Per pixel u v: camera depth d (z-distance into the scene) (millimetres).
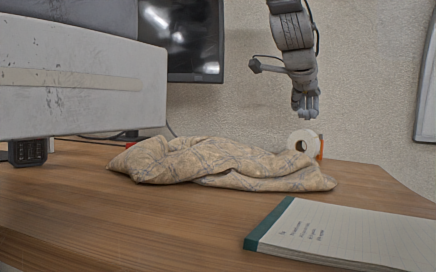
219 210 327
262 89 779
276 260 211
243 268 204
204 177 424
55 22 127
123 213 319
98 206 339
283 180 422
